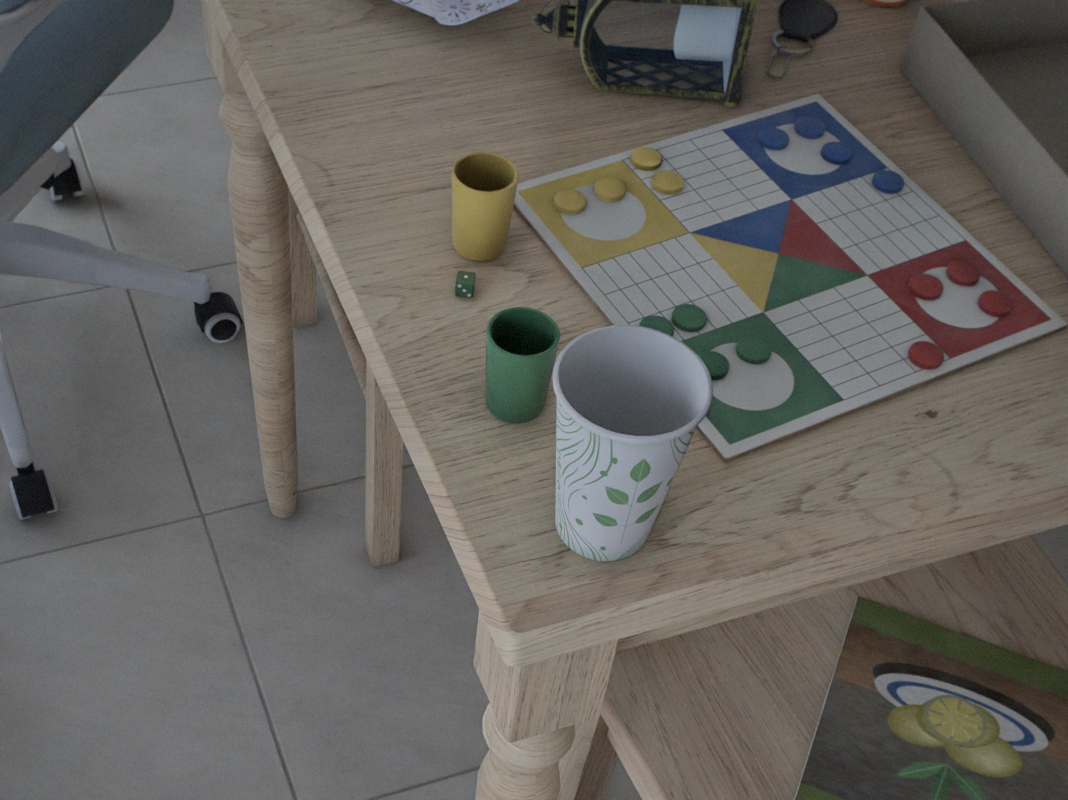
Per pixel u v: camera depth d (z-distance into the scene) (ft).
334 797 4.930
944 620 3.648
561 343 2.773
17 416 5.408
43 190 6.765
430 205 3.000
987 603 3.688
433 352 2.738
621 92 3.280
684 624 2.791
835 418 2.684
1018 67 3.415
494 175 2.856
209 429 5.916
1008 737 3.427
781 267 2.920
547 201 3.004
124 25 4.936
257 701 5.143
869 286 2.900
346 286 2.850
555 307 2.834
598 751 3.731
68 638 5.259
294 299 6.158
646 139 3.179
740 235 2.973
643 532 2.413
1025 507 2.625
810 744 3.403
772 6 3.532
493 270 2.889
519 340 2.615
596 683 2.704
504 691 2.696
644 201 3.022
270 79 3.234
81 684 5.144
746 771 3.349
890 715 3.445
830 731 3.408
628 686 3.472
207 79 7.363
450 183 3.047
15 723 5.033
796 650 3.565
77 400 5.971
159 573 5.460
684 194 3.044
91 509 5.628
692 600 2.456
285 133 3.118
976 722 3.447
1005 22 3.374
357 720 5.119
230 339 6.212
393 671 5.253
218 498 5.698
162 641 5.275
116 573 5.448
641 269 2.891
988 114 3.110
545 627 2.367
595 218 2.979
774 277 2.900
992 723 3.448
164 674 5.189
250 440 5.892
